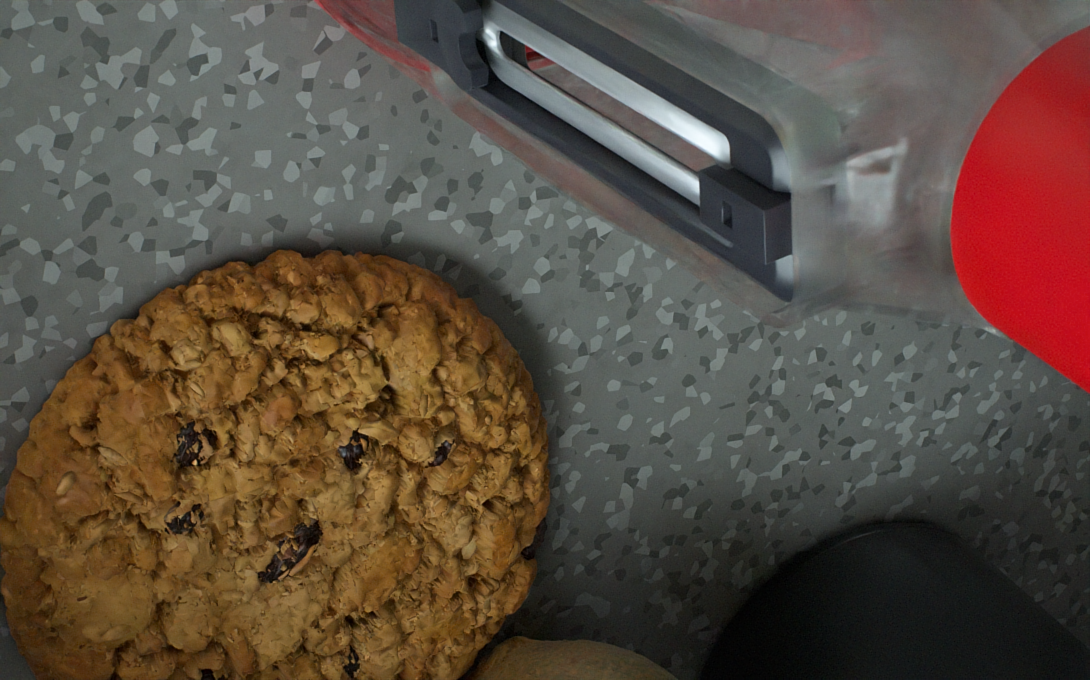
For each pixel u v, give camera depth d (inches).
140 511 12.40
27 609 12.64
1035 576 16.84
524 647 14.19
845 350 14.97
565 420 14.17
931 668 14.37
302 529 12.85
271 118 12.34
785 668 14.96
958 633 14.59
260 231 12.62
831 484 15.45
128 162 12.07
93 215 12.11
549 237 13.51
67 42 11.61
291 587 12.98
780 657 15.04
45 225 12.01
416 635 13.55
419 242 13.12
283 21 12.11
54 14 11.51
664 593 15.20
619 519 14.73
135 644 12.82
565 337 13.89
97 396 12.30
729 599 15.50
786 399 14.92
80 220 12.09
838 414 15.19
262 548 12.80
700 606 15.40
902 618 14.78
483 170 13.10
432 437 13.01
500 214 13.28
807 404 15.03
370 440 12.86
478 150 13.02
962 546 15.76
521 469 13.73
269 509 12.71
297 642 13.12
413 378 12.86
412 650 13.55
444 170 12.98
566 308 13.79
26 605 12.63
